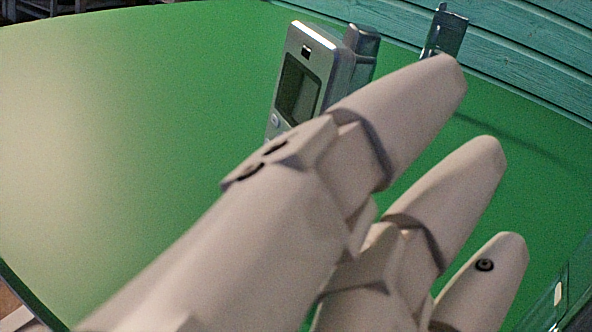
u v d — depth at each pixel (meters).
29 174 0.235
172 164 0.284
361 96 0.056
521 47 0.727
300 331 0.189
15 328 0.636
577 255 0.139
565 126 0.659
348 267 0.056
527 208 0.351
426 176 0.071
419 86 0.060
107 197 0.237
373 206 0.052
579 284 0.122
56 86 0.346
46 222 0.206
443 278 0.244
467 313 0.064
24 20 2.817
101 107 0.331
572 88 0.704
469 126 0.506
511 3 0.705
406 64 0.714
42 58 0.395
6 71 0.351
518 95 0.757
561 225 0.338
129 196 0.244
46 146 0.265
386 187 0.057
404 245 0.057
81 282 0.181
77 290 0.176
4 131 0.267
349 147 0.051
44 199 0.221
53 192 0.228
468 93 0.652
